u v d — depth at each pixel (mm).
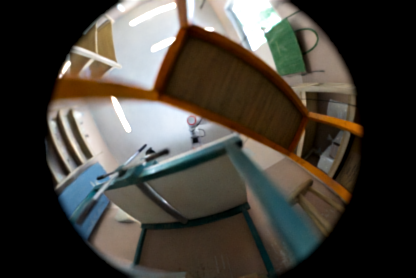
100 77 60
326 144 541
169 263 332
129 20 822
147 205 541
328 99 404
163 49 1349
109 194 479
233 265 270
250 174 194
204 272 257
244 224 539
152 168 403
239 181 530
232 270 236
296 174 679
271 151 1162
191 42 250
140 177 367
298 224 62
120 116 1676
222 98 343
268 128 416
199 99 335
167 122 1914
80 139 1002
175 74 291
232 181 520
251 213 601
